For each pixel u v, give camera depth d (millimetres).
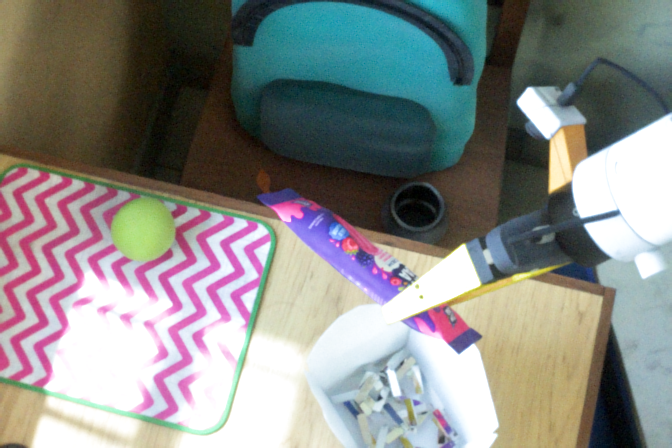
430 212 1544
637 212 770
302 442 1131
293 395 1148
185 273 1187
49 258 1191
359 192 1561
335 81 1388
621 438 1628
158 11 1878
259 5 1271
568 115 835
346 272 940
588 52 1705
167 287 1181
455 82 1333
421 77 1343
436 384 1138
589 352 1166
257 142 1585
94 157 1723
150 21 1846
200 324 1168
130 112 1858
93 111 1667
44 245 1196
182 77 2078
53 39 1437
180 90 2102
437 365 1116
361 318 1067
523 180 2048
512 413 1143
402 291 924
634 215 772
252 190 1560
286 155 1543
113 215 1209
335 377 1131
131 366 1152
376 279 928
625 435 1607
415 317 918
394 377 1147
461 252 830
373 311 1069
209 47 1976
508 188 2043
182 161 2055
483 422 1076
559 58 1740
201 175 1567
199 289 1181
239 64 1415
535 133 848
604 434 1669
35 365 1151
